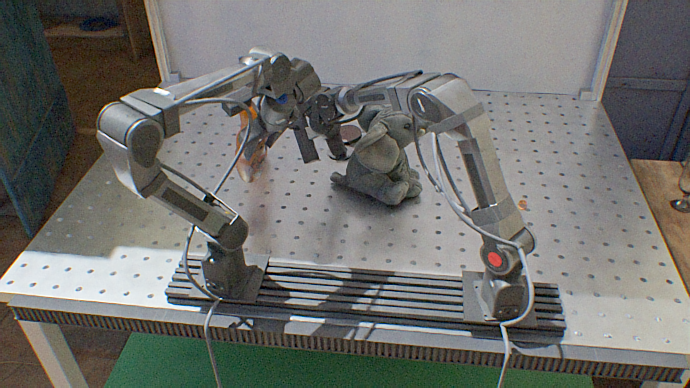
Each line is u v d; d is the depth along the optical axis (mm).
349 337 1057
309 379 1626
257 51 975
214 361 1092
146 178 843
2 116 2288
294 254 1240
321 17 1723
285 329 1074
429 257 1214
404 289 1103
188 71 1893
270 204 1366
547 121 1641
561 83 1749
